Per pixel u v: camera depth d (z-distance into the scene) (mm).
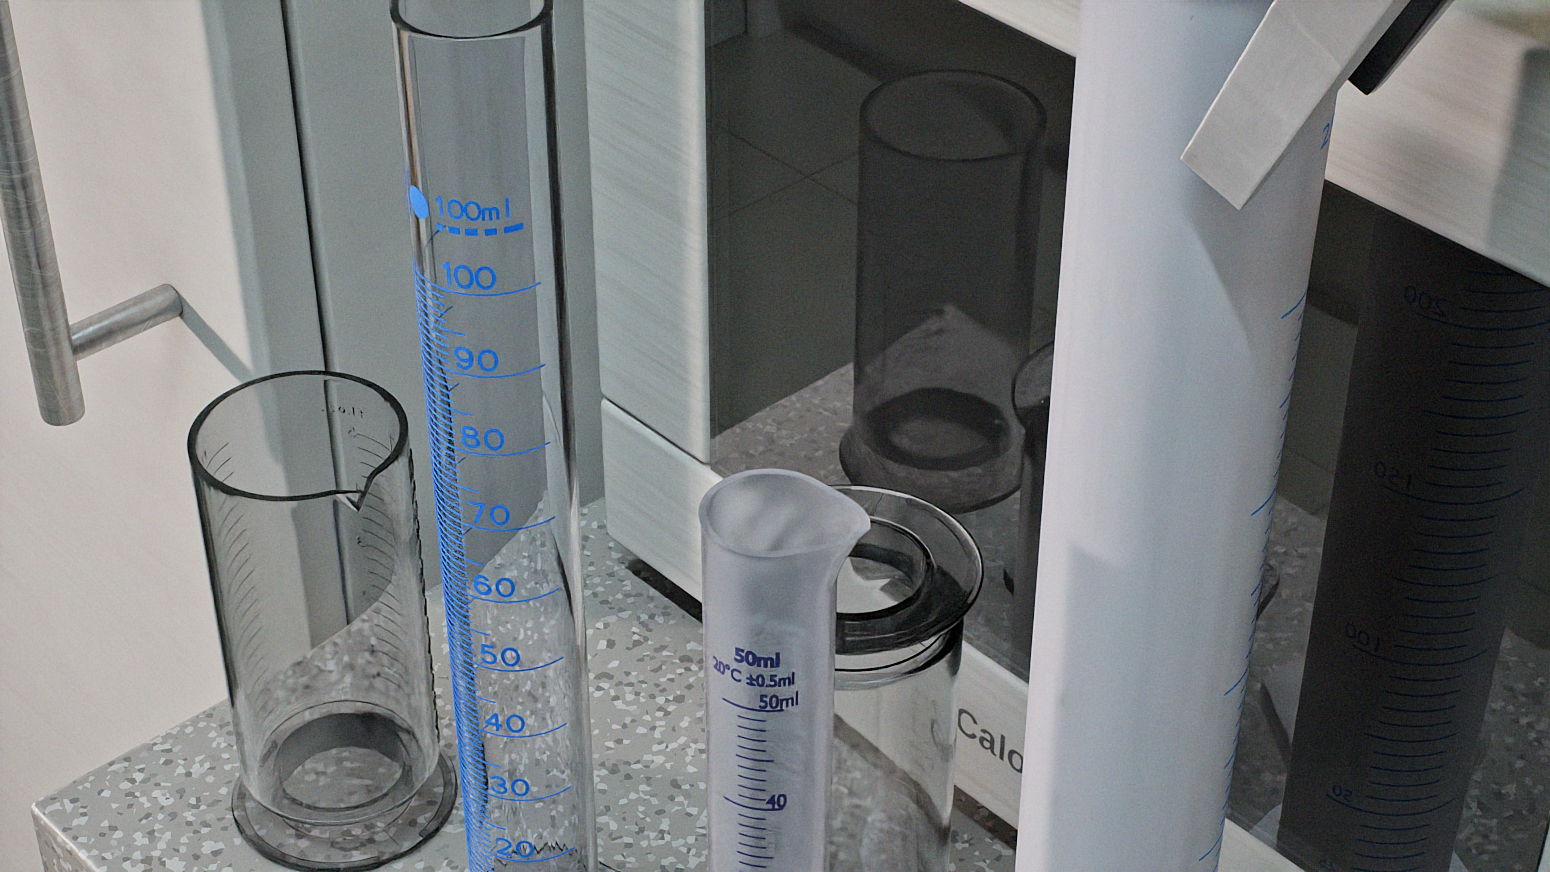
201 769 712
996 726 658
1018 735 653
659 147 661
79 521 876
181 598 837
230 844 691
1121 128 440
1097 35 436
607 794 704
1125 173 444
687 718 726
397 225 725
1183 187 440
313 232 711
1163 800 525
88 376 817
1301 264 459
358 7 681
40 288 707
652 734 721
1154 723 512
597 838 692
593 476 828
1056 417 488
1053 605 510
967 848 688
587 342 798
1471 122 472
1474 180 477
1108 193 449
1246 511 486
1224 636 504
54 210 782
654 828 694
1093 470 482
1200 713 513
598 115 675
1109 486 482
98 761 964
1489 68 464
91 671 929
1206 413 467
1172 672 504
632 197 679
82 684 942
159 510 820
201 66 674
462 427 540
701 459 708
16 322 843
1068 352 476
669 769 711
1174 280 451
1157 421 469
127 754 717
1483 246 482
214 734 723
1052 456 494
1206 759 523
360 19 683
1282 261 453
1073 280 467
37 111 761
